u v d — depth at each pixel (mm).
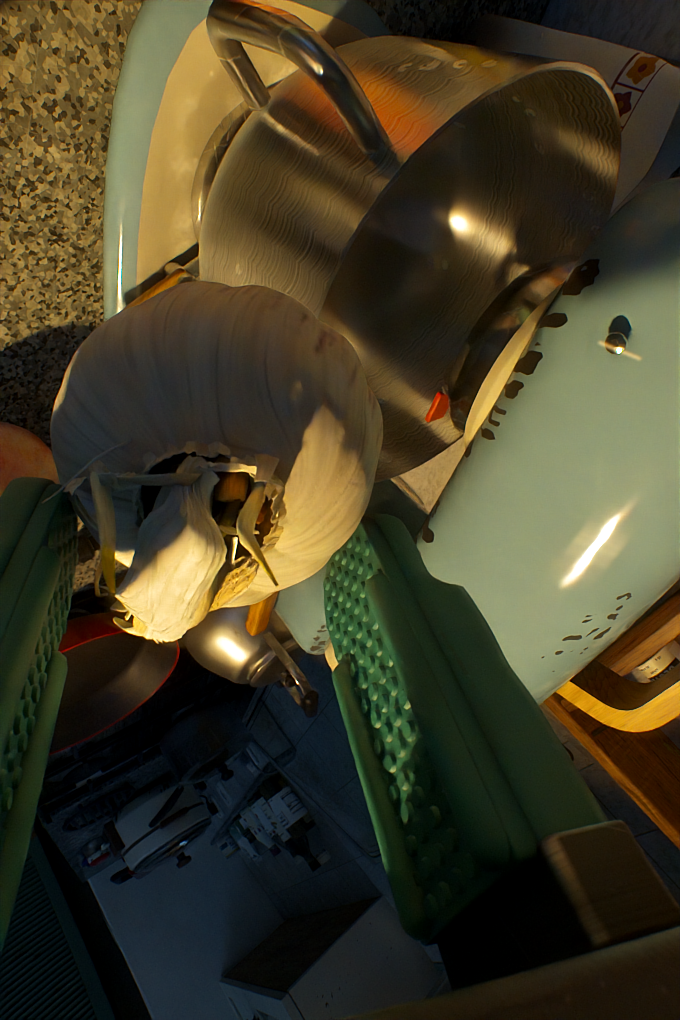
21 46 193
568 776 55
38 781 63
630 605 156
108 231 253
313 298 158
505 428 159
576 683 235
